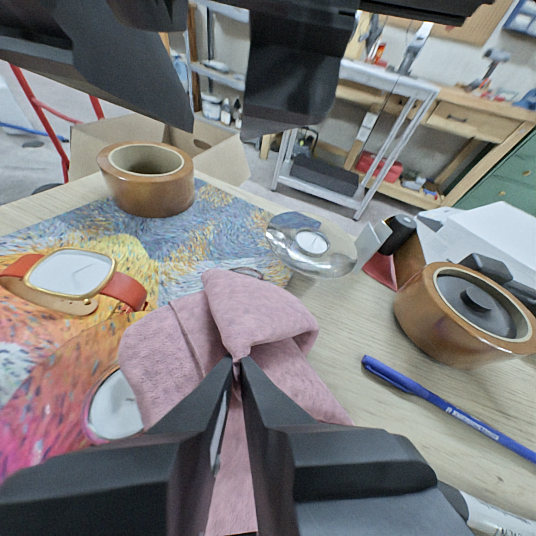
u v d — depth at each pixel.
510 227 1.186
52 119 1.974
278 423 0.063
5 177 1.397
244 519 0.121
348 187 1.793
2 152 1.544
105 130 0.694
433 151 2.253
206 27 2.325
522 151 1.721
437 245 1.210
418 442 0.169
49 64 0.066
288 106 0.068
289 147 2.017
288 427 0.056
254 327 0.120
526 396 0.214
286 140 1.617
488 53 1.633
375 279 0.278
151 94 0.096
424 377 0.204
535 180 1.799
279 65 0.067
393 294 0.267
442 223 1.170
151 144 0.286
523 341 0.182
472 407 0.196
